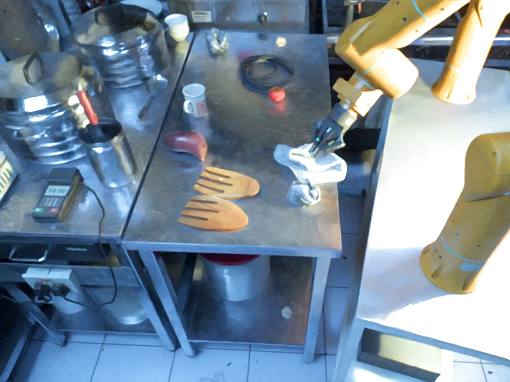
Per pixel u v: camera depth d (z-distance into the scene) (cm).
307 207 115.2
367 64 101.0
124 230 112.8
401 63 102.1
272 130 138.4
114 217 114.0
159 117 144.0
